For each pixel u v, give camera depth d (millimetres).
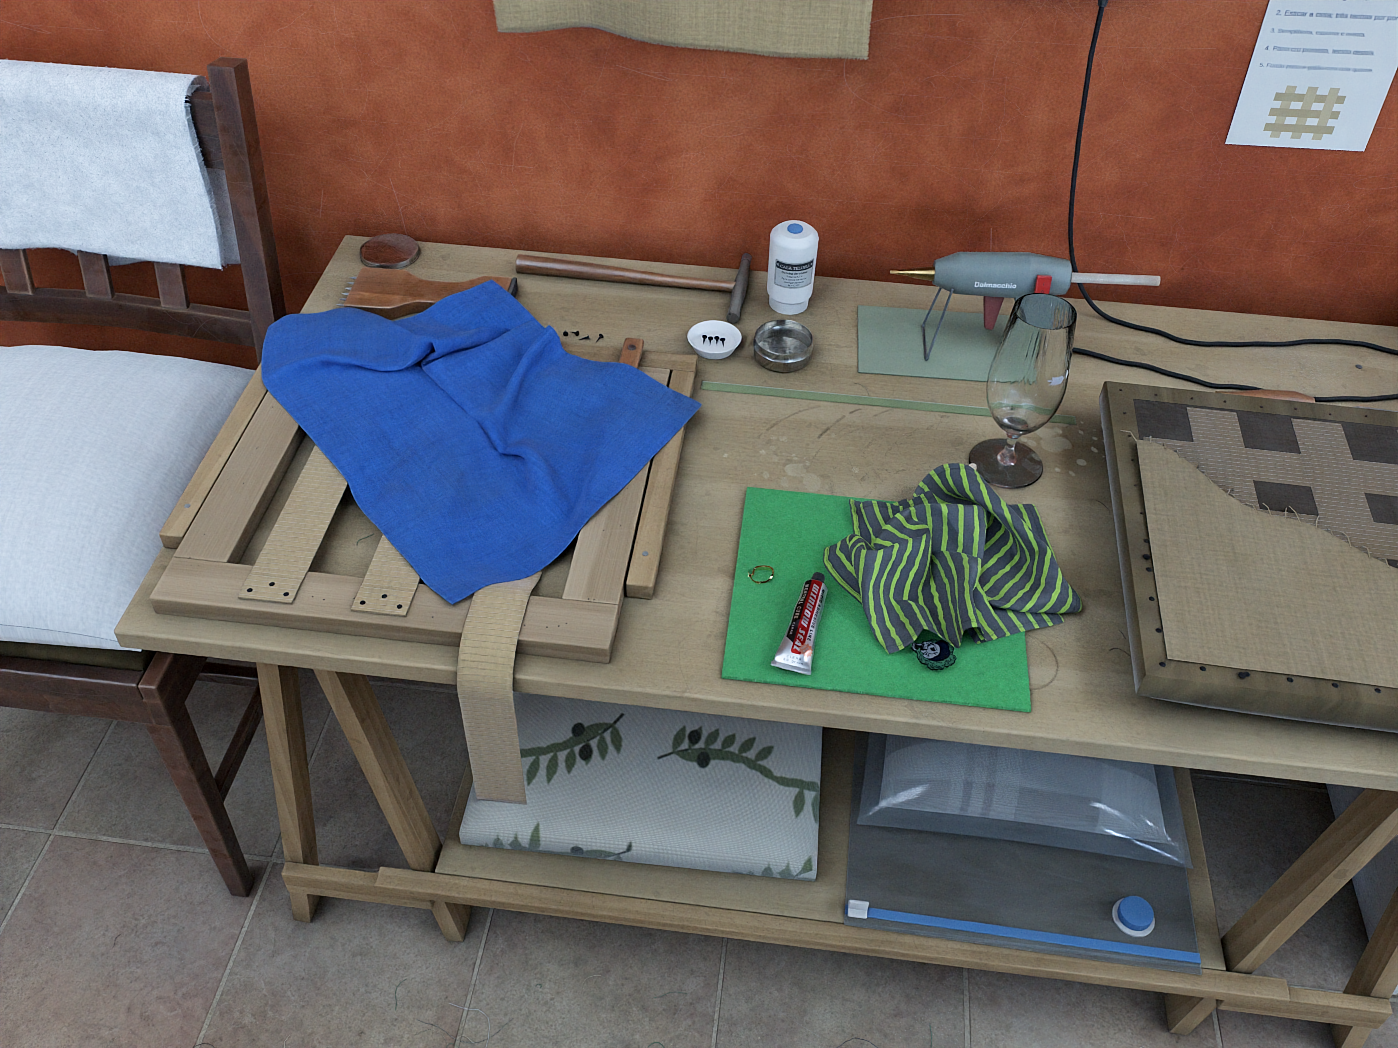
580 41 1442
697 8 1249
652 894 1481
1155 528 1190
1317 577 1151
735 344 1455
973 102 1434
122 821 1734
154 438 1416
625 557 1196
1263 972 1612
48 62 1543
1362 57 1346
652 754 1538
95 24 1501
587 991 1577
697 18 1256
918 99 1440
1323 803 1793
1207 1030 1557
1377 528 1199
